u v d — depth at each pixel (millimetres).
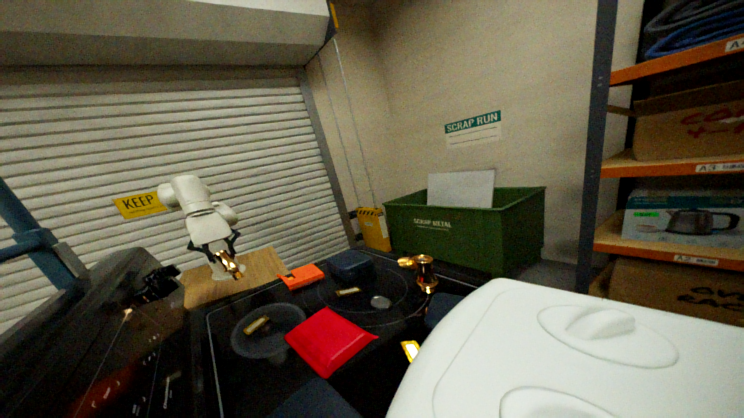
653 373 96
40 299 1177
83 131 1154
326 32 1309
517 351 117
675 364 97
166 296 386
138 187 1280
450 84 1623
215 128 1425
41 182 1102
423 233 1697
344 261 588
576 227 1408
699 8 649
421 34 1633
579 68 1136
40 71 1050
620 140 1130
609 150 1172
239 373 359
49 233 352
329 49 1743
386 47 1880
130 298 298
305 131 1692
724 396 84
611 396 91
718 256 742
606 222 1108
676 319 116
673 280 863
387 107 2092
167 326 328
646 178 1117
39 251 335
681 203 799
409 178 2270
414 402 105
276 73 1532
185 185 553
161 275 440
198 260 1487
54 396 144
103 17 887
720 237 768
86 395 160
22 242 320
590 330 113
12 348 169
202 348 432
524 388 98
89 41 946
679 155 762
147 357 244
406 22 1678
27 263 1122
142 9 914
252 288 667
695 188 830
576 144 1256
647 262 934
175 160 1342
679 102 694
